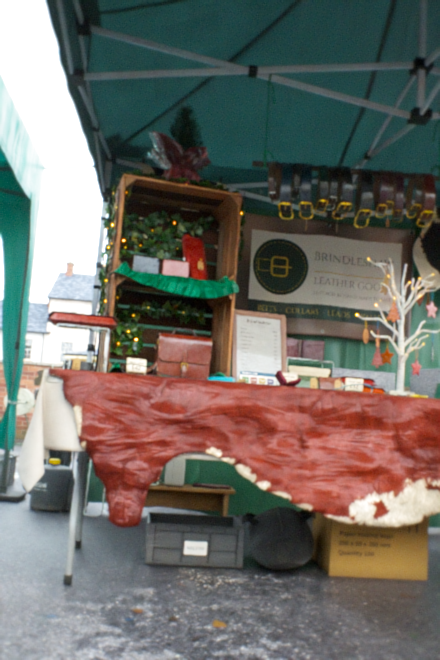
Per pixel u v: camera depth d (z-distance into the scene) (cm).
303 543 264.8
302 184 266.7
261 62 361.6
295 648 180.3
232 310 268.0
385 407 247.2
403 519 242.2
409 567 274.2
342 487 241.0
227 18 306.8
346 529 274.0
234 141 406.3
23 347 427.3
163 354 267.5
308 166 270.9
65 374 231.0
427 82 365.0
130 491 229.1
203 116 392.3
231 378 248.5
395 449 245.5
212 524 298.5
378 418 246.2
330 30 344.3
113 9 276.2
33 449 220.9
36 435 222.7
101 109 362.1
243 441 236.6
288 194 266.5
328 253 421.6
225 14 302.7
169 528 268.6
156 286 257.4
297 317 414.1
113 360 406.6
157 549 266.9
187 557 268.0
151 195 281.5
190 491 385.7
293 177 280.1
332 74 361.6
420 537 276.2
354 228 424.6
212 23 305.6
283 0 321.2
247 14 312.0
